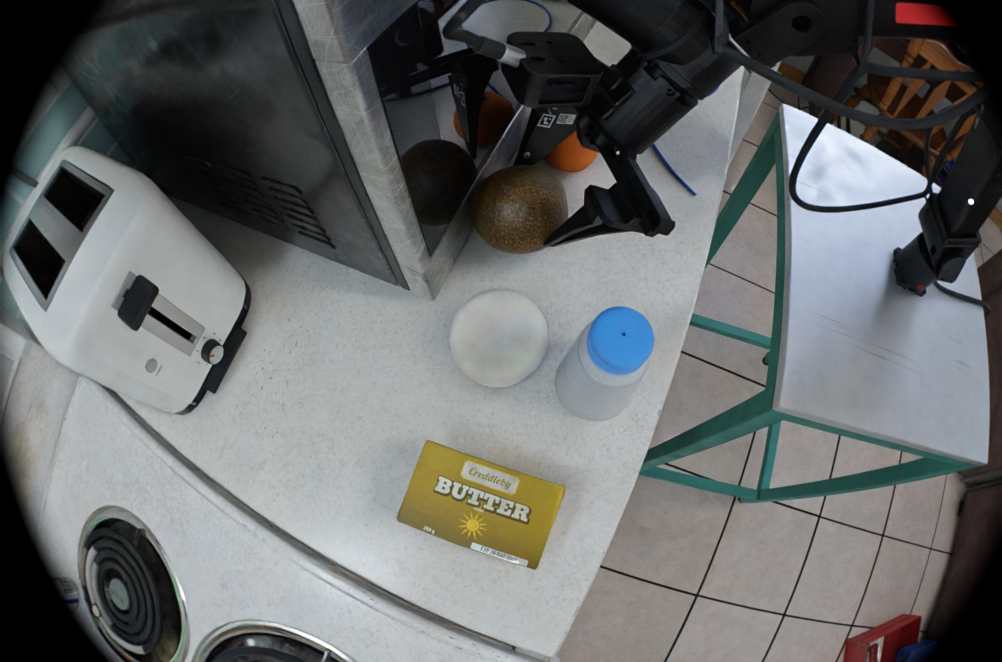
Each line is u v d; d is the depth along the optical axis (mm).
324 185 269
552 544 330
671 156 459
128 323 232
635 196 299
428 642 302
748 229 1492
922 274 417
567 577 321
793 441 1235
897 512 1124
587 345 285
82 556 284
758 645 1011
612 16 220
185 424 357
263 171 282
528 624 307
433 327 392
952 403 401
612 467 351
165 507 329
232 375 375
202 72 192
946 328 437
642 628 1058
